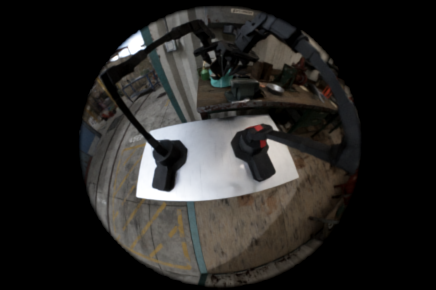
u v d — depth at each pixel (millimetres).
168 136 504
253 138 306
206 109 464
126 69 86
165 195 335
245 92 357
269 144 446
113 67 58
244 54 154
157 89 2875
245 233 738
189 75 726
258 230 740
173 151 374
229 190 347
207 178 376
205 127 521
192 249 633
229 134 488
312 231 543
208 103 452
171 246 626
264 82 614
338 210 403
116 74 73
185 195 339
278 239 628
